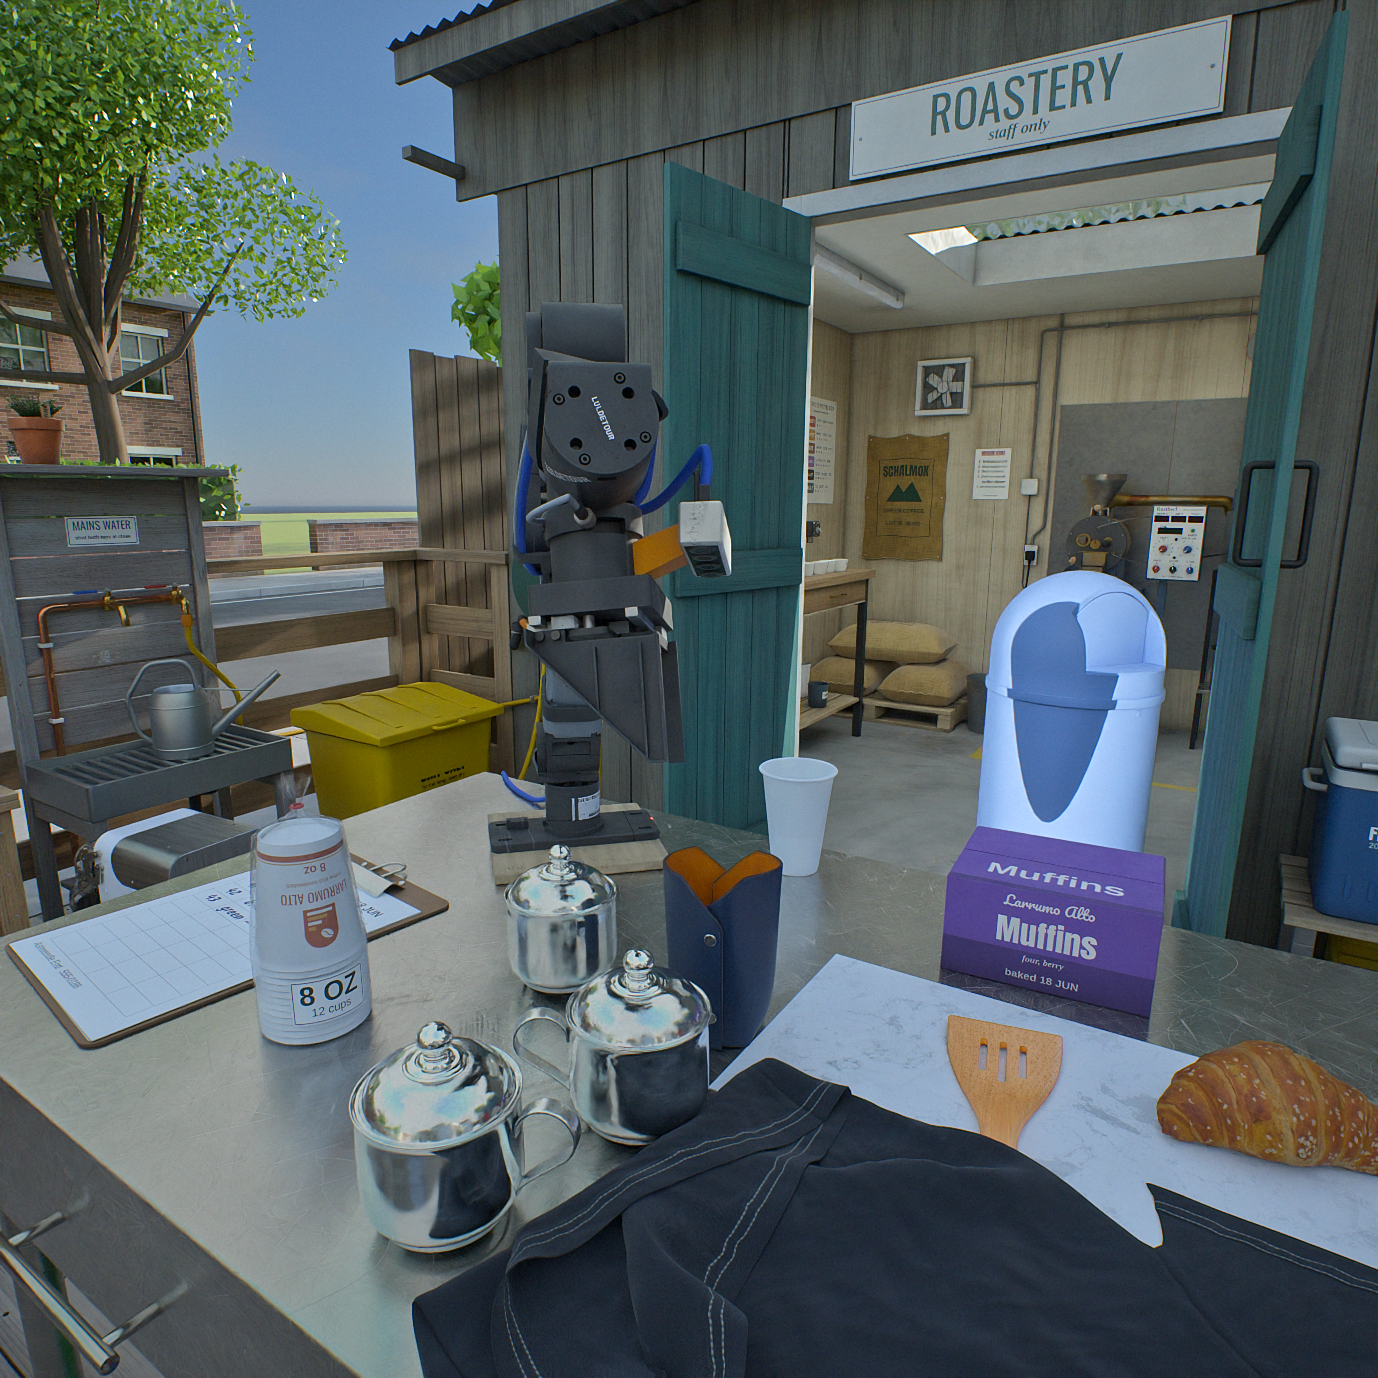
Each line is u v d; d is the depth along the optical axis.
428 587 3.729
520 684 3.464
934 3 2.236
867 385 5.609
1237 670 1.796
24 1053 0.620
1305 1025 0.661
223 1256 0.454
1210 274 4.045
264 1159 0.523
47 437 2.331
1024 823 2.425
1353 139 1.850
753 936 0.623
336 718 2.980
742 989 0.626
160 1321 0.540
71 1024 0.651
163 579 2.756
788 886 0.907
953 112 2.256
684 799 2.480
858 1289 0.435
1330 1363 0.393
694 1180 0.479
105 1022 0.652
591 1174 0.515
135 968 0.729
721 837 1.039
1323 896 1.800
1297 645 2.070
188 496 2.775
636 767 3.222
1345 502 1.973
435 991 0.708
